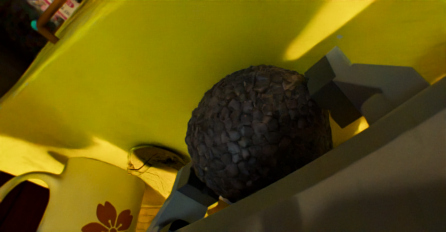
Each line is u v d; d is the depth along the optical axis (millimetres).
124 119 156
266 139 73
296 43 94
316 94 68
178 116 146
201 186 107
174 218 103
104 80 124
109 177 222
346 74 60
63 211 192
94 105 146
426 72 96
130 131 168
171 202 103
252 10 85
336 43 92
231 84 87
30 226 789
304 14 83
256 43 97
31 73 131
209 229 51
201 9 86
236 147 75
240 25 90
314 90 69
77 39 102
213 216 55
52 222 187
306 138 74
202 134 84
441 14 73
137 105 141
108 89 131
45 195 866
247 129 76
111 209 210
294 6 81
